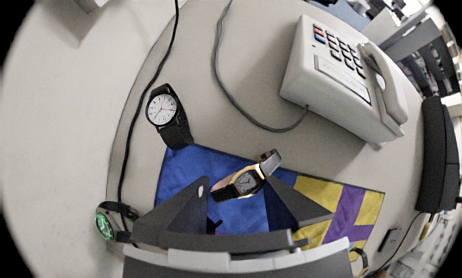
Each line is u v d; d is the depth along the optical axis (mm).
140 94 189
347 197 184
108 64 128
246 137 188
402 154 197
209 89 192
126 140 183
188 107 190
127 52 152
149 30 172
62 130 85
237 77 195
